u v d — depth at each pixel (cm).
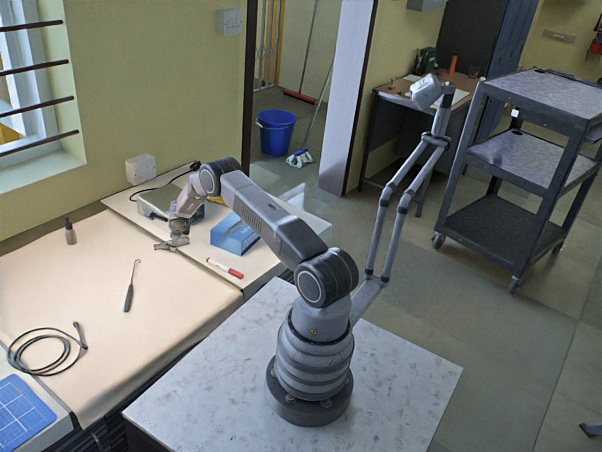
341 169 334.8
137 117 174.7
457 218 299.9
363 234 309.7
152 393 109.0
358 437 105.3
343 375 103.8
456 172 270.7
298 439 103.4
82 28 144.5
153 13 162.4
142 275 144.1
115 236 158.3
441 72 364.6
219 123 211.6
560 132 228.4
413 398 115.3
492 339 243.4
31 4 143.7
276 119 397.9
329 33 471.7
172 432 101.7
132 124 174.1
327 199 341.3
